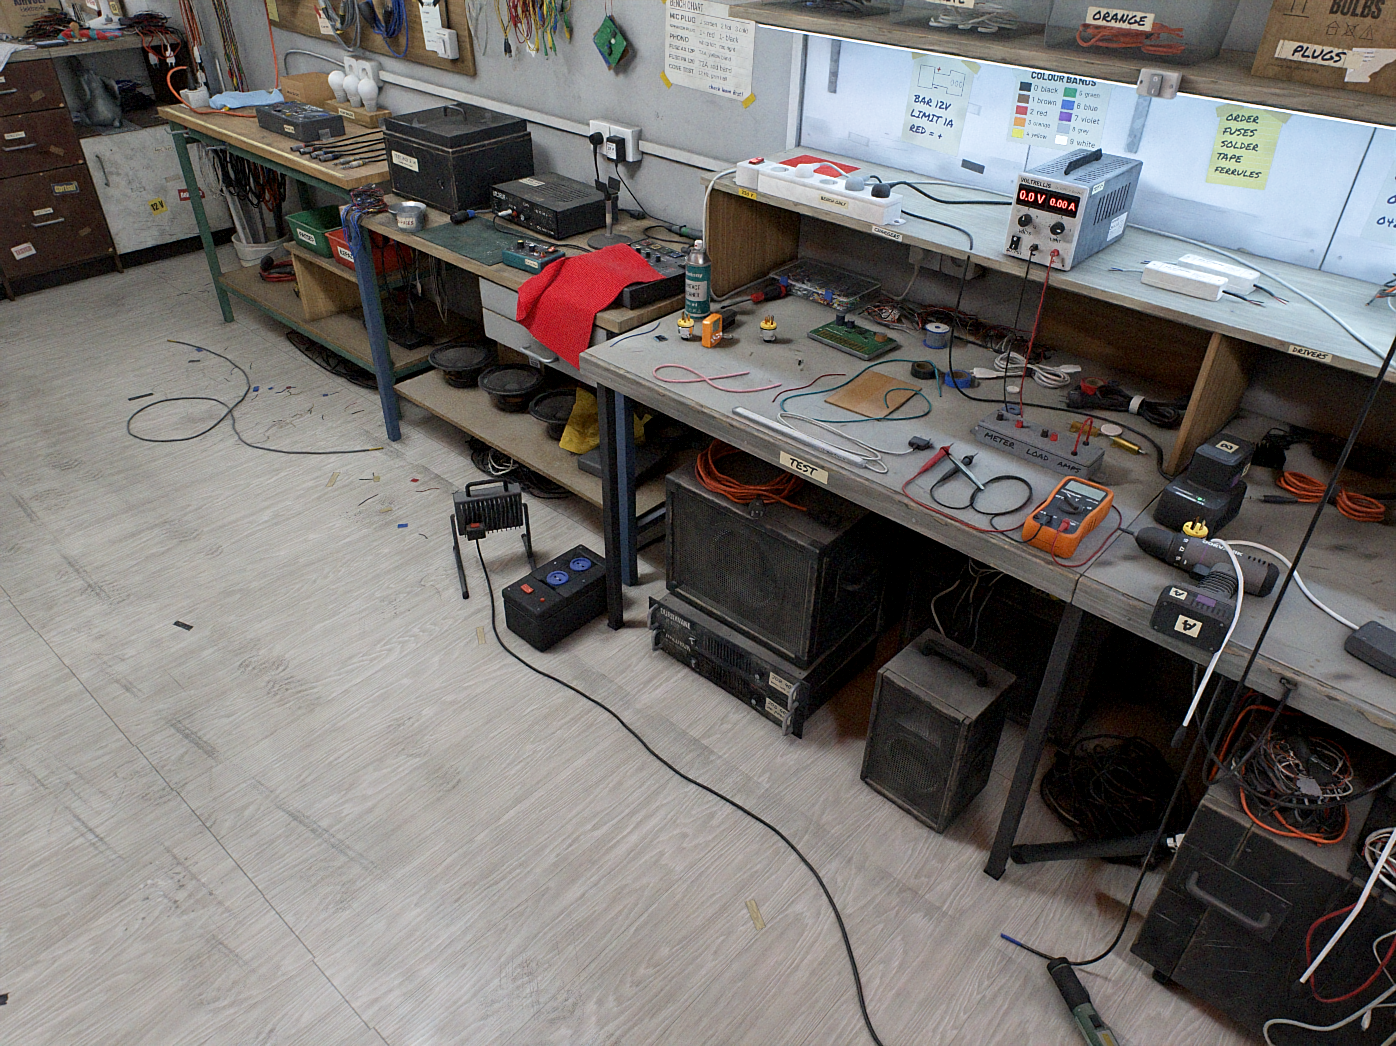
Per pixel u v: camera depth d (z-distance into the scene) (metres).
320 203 4.193
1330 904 1.461
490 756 2.249
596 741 2.292
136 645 2.527
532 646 2.552
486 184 2.880
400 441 3.379
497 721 2.337
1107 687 2.416
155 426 3.430
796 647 2.250
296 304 3.815
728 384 2.037
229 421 3.468
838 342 2.176
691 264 2.217
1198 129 1.833
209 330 4.076
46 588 2.705
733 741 2.300
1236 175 1.823
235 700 2.376
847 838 2.085
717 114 2.578
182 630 2.576
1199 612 1.372
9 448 3.294
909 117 2.210
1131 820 2.063
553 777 2.203
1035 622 2.183
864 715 2.376
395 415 3.332
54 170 4.185
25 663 2.466
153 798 2.136
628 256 2.457
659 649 2.552
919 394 2.017
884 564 2.442
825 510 2.099
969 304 2.318
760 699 2.341
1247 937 1.590
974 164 2.155
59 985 1.792
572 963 1.845
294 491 3.117
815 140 2.402
